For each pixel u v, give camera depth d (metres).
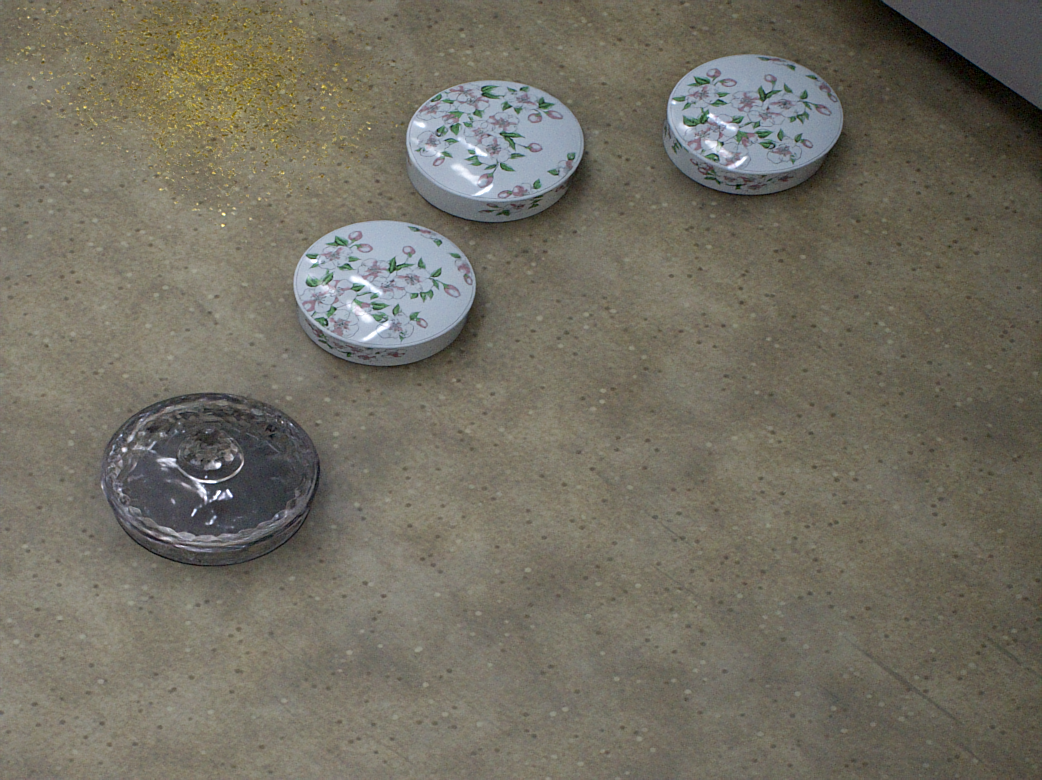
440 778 1.794
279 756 1.797
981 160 1.999
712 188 1.977
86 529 1.858
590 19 2.039
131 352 1.914
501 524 1.869
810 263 1.960
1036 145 2.006
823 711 1.821
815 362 1.927
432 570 1.854
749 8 2.047
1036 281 1.960
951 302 1.950
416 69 2.016
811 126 1.943
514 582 1.852
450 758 1.800
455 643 1.833
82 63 2.009
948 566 1.867
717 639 1.840
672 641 1.838
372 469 1.883
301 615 1.838
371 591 1.846
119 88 2.002
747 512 1.879
